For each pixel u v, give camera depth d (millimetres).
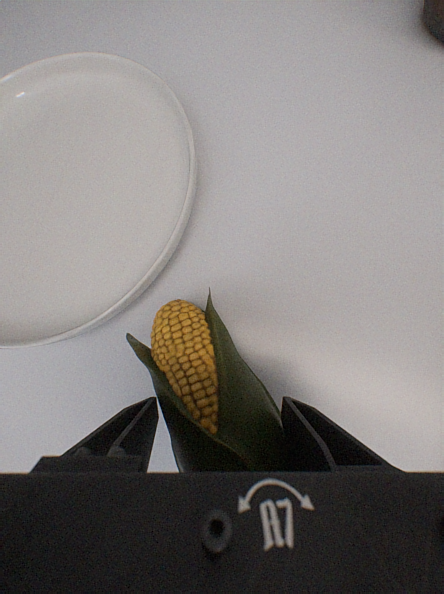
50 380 166
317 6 196
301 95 181
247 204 169
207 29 210
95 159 188
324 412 135
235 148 180
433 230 146
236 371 102
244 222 167
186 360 99
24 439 160
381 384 133
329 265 151
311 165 167
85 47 231
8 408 167
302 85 182
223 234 167
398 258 145
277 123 179
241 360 115
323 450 65
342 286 147
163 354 105
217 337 108
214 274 162
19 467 157
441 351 132
